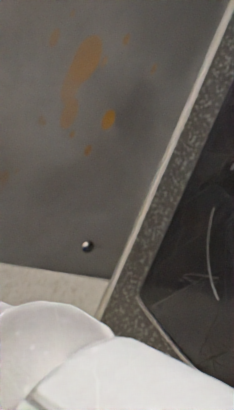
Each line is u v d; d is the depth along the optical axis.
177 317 0.812
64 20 0.768
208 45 0.841
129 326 0.876
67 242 0.865
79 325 0.103
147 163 0.867
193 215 0.818
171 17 0.812
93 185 0.850
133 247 0.893
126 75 0.817
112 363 0.097
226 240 0.778
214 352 0.766
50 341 0.100
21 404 0.096
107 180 0.855
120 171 0.857
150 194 0.879
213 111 0.831
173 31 0.819
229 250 0.773
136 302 0.874
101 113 0.822
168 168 0.870
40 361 0.099
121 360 0.098
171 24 0.815
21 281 0.862
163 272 0.838
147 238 0.877
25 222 0.835
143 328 0.859
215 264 0.784
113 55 0.802
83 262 0.883
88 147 0.831
